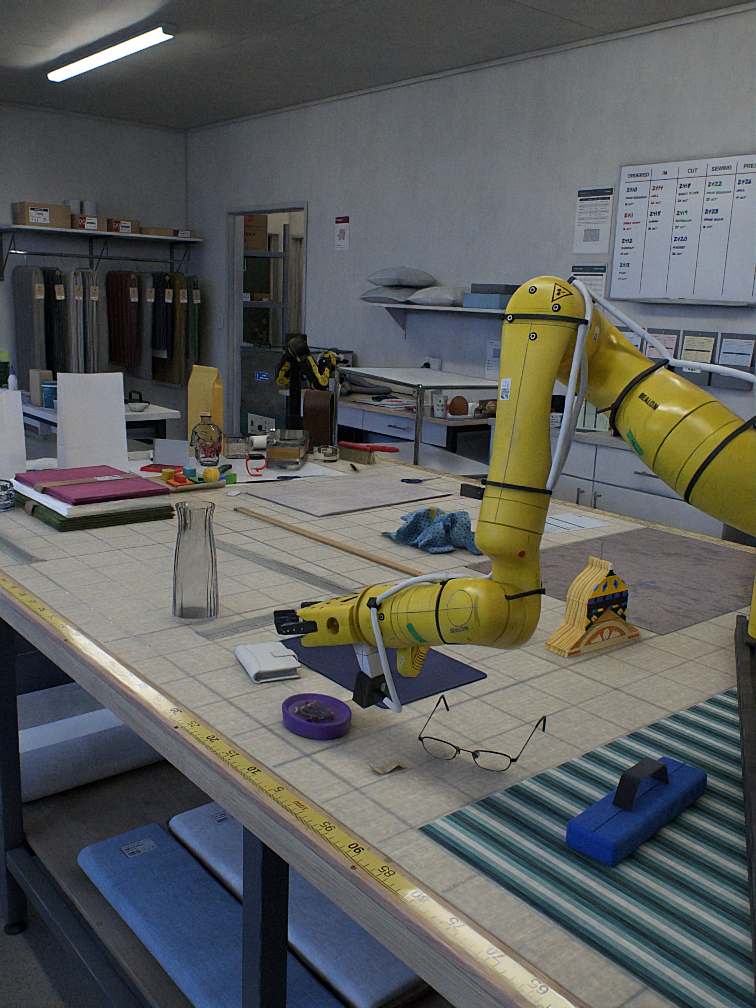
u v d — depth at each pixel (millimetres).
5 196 6671
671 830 1029
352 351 6033
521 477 958
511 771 1145
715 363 4121
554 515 2525
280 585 1833
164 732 1244
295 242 9559
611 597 1558
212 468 2678
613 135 4398
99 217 6781
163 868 1930
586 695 1376
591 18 4118
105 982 1700
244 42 4748
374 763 1151
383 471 3062
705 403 873
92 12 4329
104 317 7306
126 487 2331
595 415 4232
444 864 952
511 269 4974
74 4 4216
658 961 822
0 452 2450
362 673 1126
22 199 6748
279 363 5362
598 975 803
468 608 941
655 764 1044
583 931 857
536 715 1303
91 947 1788
